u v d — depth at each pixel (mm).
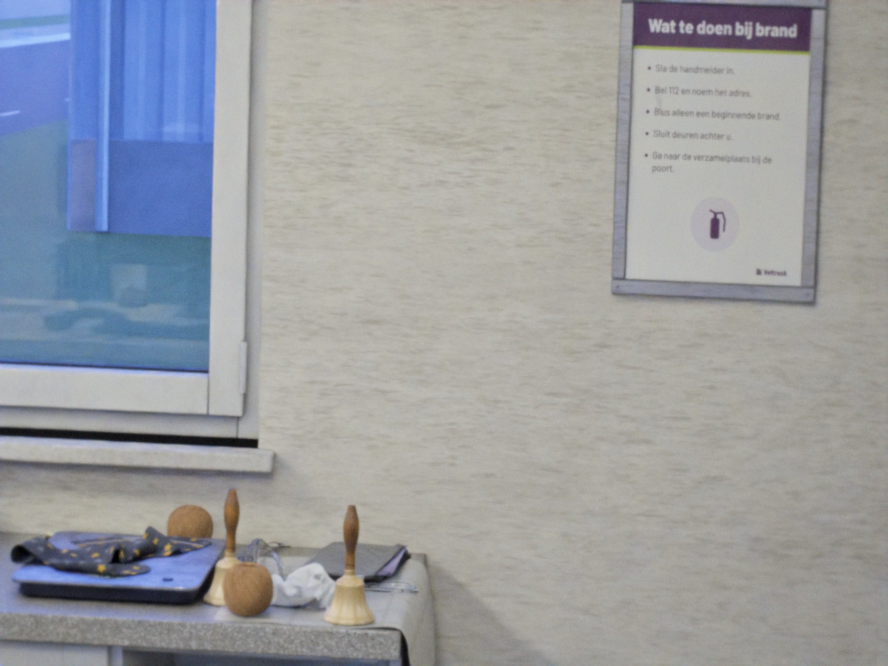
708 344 4524
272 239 4569
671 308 4524
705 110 4483
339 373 4580
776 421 4526
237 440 4676
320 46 4532
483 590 4594
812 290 4488
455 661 4609
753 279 4502
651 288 4510
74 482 4635
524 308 4544
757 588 4555
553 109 4510
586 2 4489
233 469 4560
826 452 4524
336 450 4593
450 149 4530
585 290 4533
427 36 4516
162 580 4182
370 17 4521
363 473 4592
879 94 4463
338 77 4534
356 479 4594
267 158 4557
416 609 4247
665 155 4495
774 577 4550
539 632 4592
